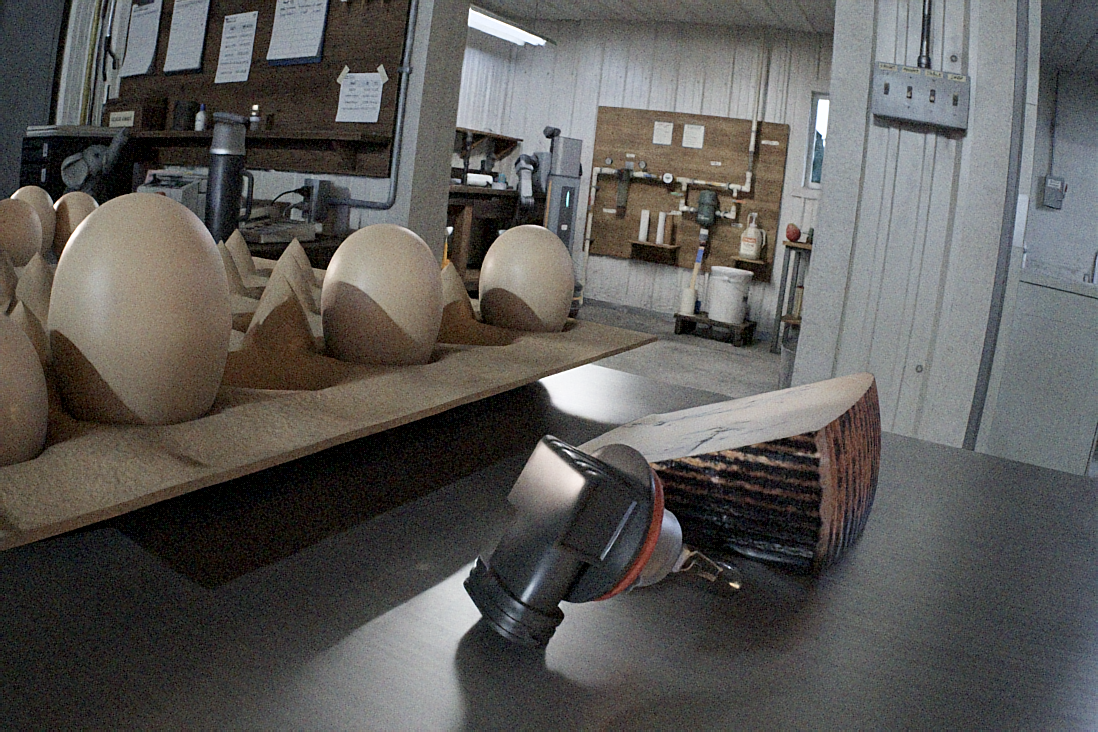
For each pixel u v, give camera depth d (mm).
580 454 150
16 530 109
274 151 2146
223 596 141
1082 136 4587
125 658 114
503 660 136
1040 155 4778
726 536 191
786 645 149
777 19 5264
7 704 92
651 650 144
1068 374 2301
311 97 2054
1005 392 2425
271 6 2100
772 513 184
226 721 105
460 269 5662
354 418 197
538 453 152
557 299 328
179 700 107
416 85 1896
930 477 264
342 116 2001
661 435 247
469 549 179
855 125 1422
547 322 330
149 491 129
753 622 158
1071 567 189
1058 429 2337
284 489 197
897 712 125
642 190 6308
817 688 133
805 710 126
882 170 1431
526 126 6773
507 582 142
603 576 139
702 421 252
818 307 1509
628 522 139
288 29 2055
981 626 157
